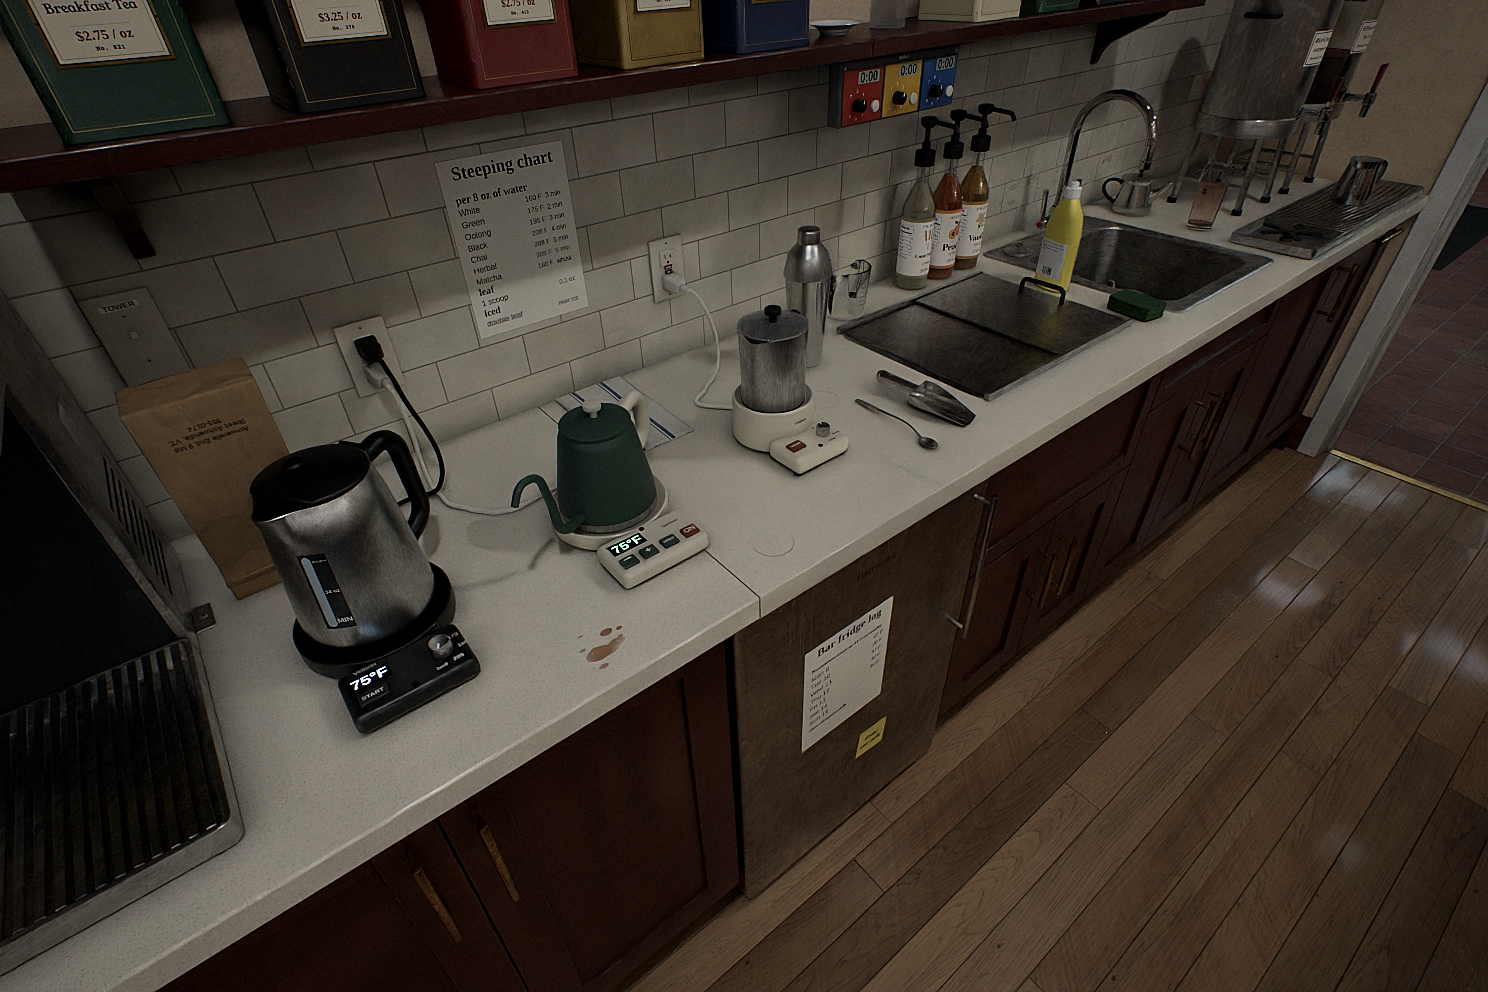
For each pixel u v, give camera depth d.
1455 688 1.850
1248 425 2.250
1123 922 1.442
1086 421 1.438
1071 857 1.546
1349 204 2.000
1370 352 2.407
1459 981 1.343
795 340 1.073
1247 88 1.899
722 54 1.067
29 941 0.601
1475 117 2.014
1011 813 1.627
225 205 0.910
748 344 1.064
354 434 1.141
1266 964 1.375
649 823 1.105
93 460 0.821
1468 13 1.958
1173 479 1.981
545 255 1.199
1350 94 2.058
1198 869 1.517
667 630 0.881
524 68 0.887
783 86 1.334
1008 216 1.958
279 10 0.724
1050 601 1.830
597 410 0.949
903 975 1.381
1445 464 2.604
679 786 1.109
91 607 0.780
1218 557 2.259
